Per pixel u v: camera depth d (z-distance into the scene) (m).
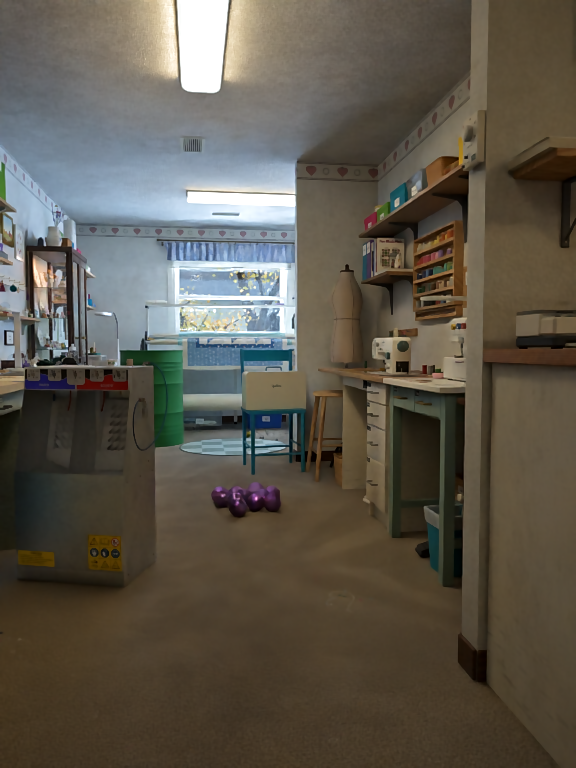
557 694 1.343
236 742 1.422
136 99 3.631
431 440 3.048
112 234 7.266
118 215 6.781
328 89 3.495
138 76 3.325
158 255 7.360
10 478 2.774
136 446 2.446
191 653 1.838
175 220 7.049
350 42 2.959
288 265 7.568
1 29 2.834
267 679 1.693
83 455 2.483
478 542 1.667
